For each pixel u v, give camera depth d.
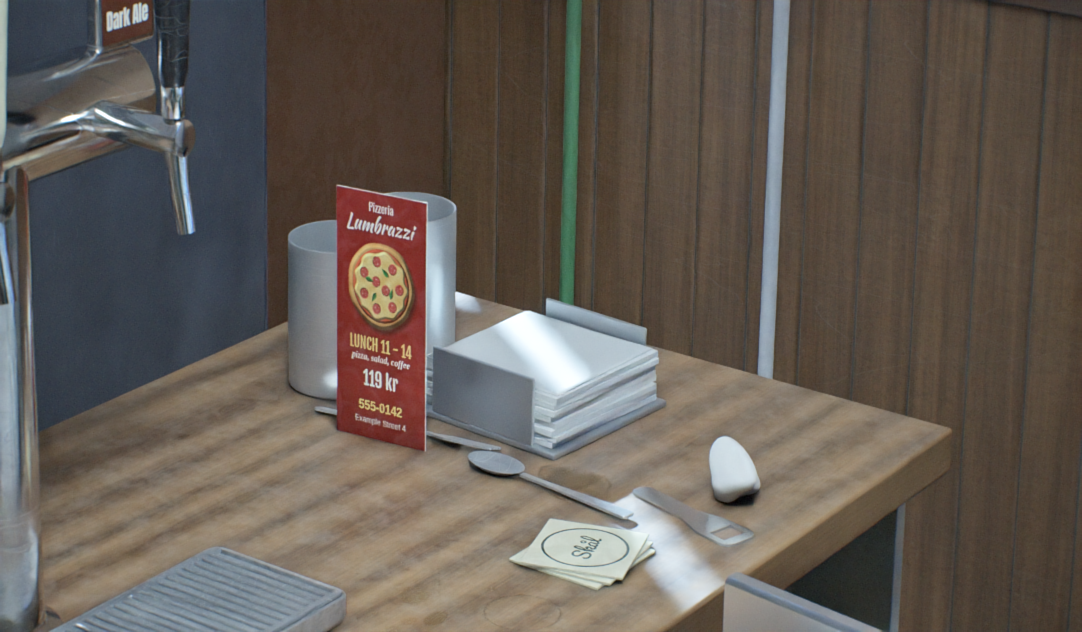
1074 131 3.990
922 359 4.214
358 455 2.672
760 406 2.811
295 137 4.301
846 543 2.615
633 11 4.383
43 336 2.879
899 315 4.221
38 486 2.271
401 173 4.544
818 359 4.321
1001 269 4.105
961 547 4.243
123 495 2.573
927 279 4.180
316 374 2.792
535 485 2.618
